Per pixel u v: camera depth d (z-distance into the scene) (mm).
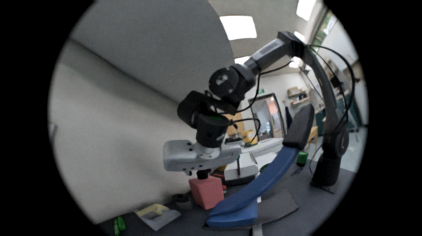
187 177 372
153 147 269
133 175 133
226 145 218
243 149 951
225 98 160
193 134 572
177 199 164
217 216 68
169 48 183
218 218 59
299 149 63
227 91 145
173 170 180
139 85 261
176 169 181
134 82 236
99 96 70
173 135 396
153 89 336
